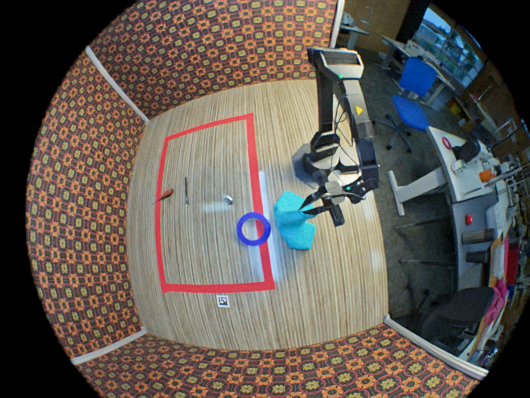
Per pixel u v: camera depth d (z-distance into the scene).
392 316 1.095
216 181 0.613
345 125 0.666
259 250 0.564
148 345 0.370
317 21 0.338
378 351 0.333
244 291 0.535
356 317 0.510
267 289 0.537
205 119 0.681
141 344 0.354
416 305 1.146
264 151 0.636
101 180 0.403
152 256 0.554
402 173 1.414
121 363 0.160
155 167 0.635
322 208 0.405
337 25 0.341
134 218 0.587
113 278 0.412
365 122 0.274
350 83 0.237
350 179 0.613
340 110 0.685
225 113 0.684
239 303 0.527
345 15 0.887
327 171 0.552
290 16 0.314
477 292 0.403
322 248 0.564
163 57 0.352
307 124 0.664
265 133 0.654
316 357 0.401
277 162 0.626
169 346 0.422
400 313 1.142
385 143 1.482
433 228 1.299
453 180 0.599
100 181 0.396
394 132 1.520
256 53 0.522
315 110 0.682
